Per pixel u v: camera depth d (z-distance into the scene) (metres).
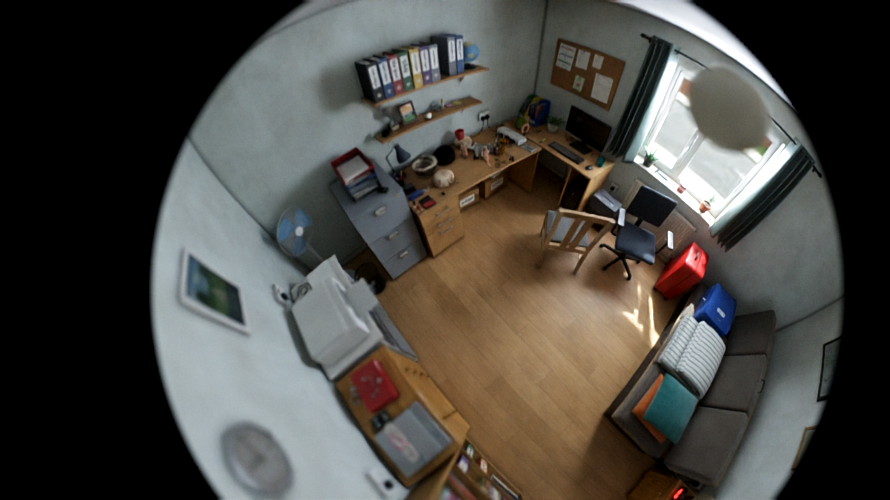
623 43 1.350
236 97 0.630
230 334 0.621
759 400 1.367
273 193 1.379
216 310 0.570
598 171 2.303
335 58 0.979
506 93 2.300
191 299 0.429
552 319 2.390
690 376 1.569
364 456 0.980
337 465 0.750
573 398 2.076
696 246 2.080
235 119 0.737
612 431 1.943
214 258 0.689
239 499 0.229
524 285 2.533
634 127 1.898
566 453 1.865
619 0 0.759
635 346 2.293
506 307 2.425
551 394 2.090
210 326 0.514
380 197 1.671
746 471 0.943
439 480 0.836
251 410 0.521
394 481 1.014
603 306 2.467
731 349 1.731
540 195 3.093
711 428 1.305
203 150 0.651
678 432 1.355
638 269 2.683
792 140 0.682
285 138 1.166
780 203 1.060
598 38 1.467
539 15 1.542
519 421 1.983
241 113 0.747
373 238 1.861
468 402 2.038
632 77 1.575
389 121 1.726
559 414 2.015
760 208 1.286
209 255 0.651
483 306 2.420
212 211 0.761
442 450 1.135
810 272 1.069
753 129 0.323
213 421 0.323
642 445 1.565
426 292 2.459
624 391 1.986
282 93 0.898
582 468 1.802
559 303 2.464
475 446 1.861
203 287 0.529
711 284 2.297
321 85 1.075
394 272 2.399
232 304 0.700
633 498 1.516
